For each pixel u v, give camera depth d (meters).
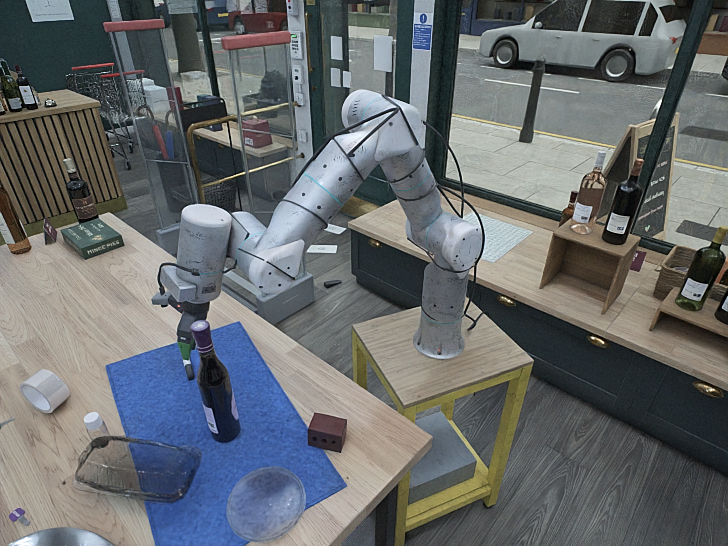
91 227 1.796
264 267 0.890
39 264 1.656
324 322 2.742
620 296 2.139
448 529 1.708
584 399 2.222
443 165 3.240
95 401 1.116
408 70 2.958
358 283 3.089
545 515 1.751
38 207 3.591
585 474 1.895
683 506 1.778
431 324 1.340
